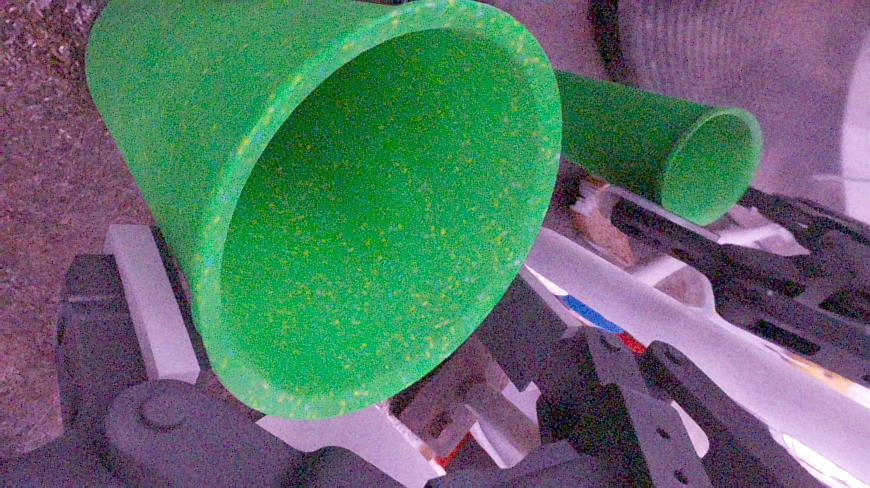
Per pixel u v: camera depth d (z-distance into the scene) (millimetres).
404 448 282
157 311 89
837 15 127
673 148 147
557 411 139
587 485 96
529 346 142
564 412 138
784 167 132
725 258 144
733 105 137
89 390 79
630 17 153
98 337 86
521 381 144
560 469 96
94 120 165
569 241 181
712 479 128
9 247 167
